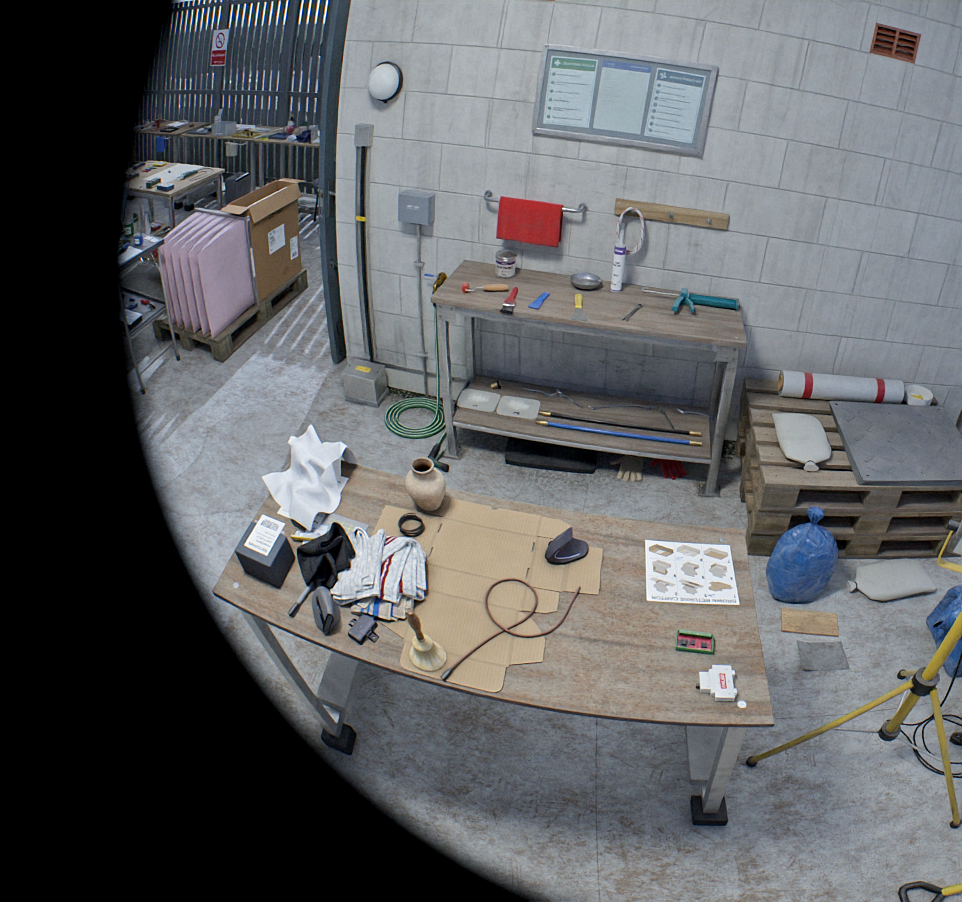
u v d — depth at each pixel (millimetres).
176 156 3511
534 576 1170
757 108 2636
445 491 1319
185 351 2181
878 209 2895
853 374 3190
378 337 2667
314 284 3439
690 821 1211
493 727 1318
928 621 2180
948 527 1243
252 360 2442
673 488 2738
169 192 2258
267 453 1932
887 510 2451
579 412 2751
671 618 1178
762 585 2282
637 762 1378
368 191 2395
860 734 1650
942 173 2884
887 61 2653
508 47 2338
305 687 879
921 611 2278
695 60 2516
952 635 1308
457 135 2424
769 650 1963
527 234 2555
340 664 1149
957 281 3101
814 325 3051
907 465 2514
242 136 3716
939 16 2612
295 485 1038
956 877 1082
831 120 2709
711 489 2756
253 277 2635
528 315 2294
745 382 2967
